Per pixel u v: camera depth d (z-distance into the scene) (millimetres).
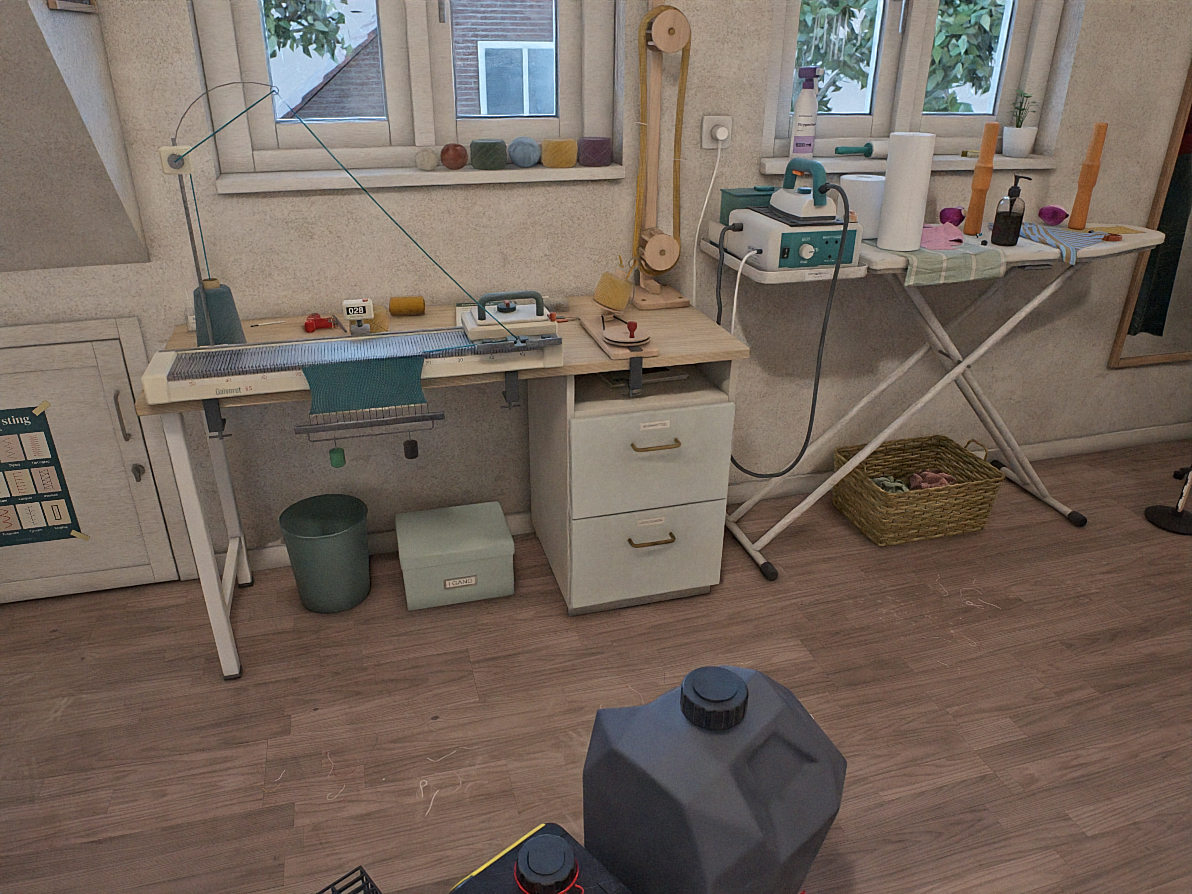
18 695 1917
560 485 2086
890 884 1512
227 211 1981
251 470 2271
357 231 2084
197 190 1943
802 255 1972
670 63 2121
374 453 2351
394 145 2130
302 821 1623
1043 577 2402
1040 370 2914
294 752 1782
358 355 1684
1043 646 2123
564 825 1625
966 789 1710
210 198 1958
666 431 2000
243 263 2041
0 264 1875
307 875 1516
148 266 1983
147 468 2173
